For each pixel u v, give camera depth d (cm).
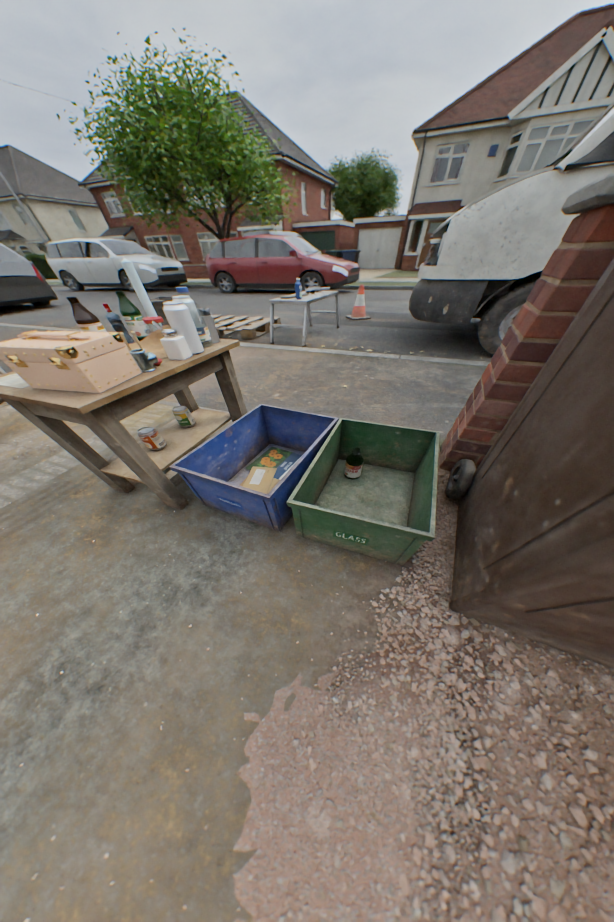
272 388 190.6
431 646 63.5
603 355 39.3
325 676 59.8
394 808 45.2
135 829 44.4
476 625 67.3
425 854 41.8
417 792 46.6
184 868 41.4
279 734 52.7
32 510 102.3
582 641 51.7
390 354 246.0
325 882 40.1
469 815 44.5
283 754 50.6
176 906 39.0
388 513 96.1
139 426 151.8
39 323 419.3
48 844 43.5
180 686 59.1
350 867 41.0
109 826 44.7
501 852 42.0
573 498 35.5
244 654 63.5
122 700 57.4
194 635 67.0
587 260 54.0
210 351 84.7
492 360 89.4
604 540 27.8
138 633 67.7
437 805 45.3
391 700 56.0
